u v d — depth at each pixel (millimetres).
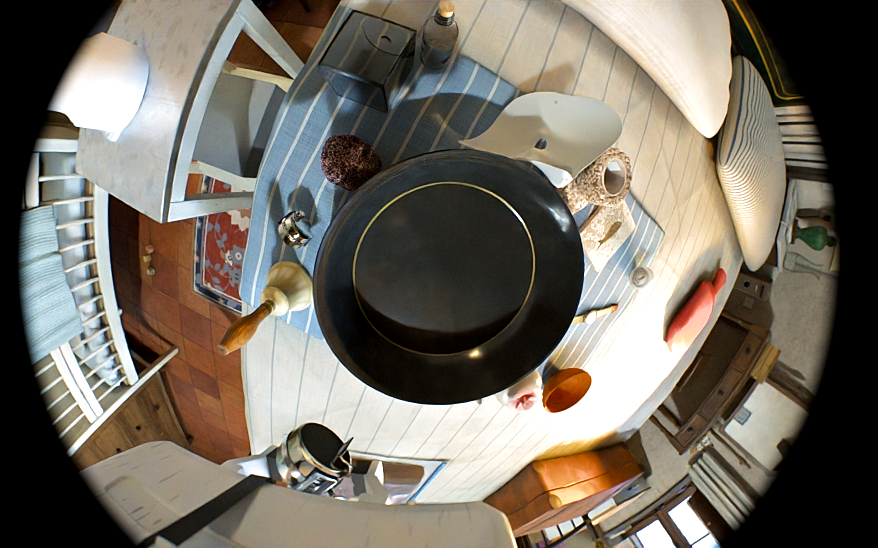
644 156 314
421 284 322
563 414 498
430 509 62
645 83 269
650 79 265
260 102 425
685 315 419
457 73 251
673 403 1190
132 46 105
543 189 230
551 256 304
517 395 322
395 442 453
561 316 290
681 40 144
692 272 422
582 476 514
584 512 568
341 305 289
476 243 313
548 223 279
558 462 573
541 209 271
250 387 372
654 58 194
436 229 302
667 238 373
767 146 195
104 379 393
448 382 326
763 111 172
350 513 57
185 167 238
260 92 417
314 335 340
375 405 408
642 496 958
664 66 194
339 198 286
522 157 220
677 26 133
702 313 415
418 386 310
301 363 363
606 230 331
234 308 901
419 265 314
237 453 1288
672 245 382
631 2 139
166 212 229
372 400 402
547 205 254
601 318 400
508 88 262
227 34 178
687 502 569
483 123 275
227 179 553
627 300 397
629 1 139
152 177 201
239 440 1224
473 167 251
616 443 682
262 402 385
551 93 230
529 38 243
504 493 590
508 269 330
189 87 176
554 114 239
